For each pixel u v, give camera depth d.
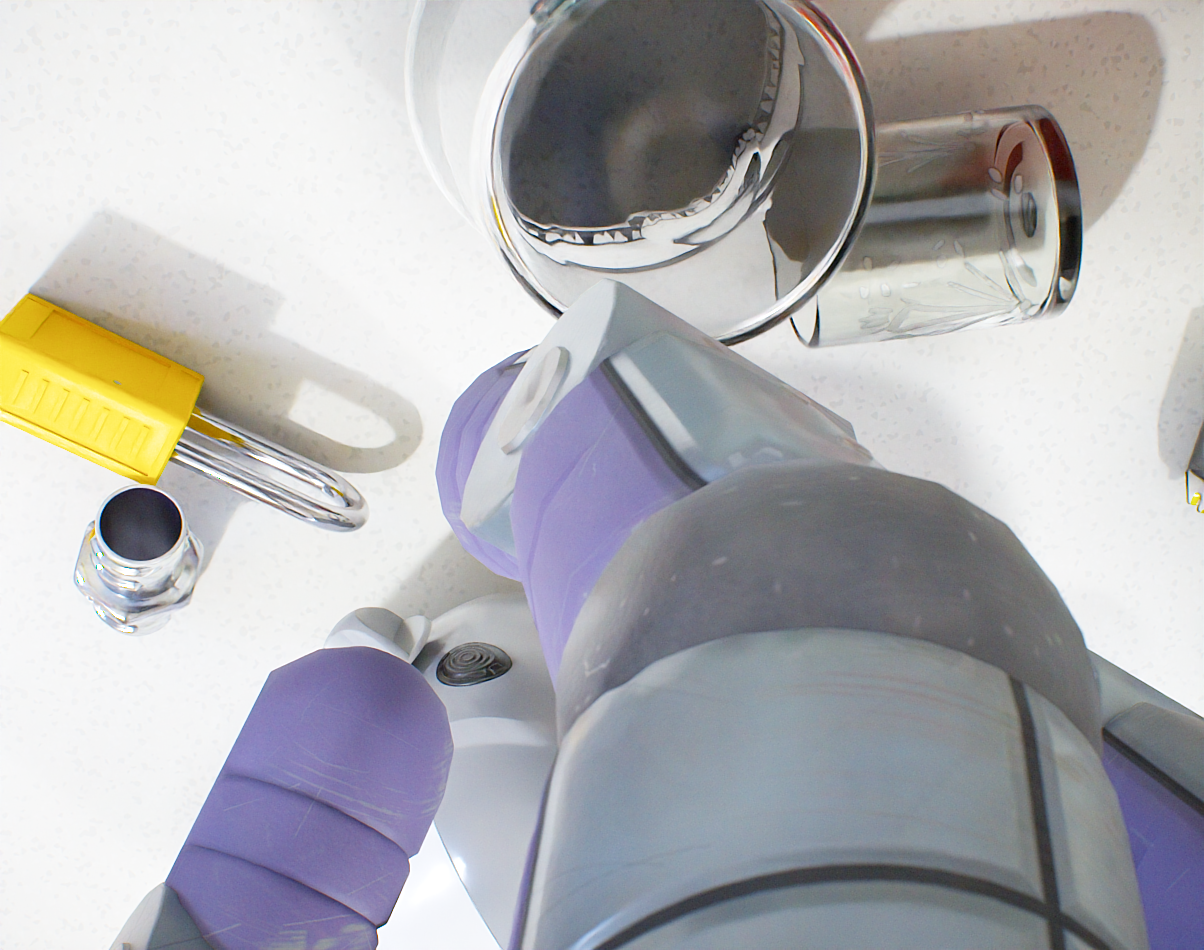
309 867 0.134
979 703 0.058
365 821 0.138
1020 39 0.398
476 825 0.330
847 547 0.064
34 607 0.423
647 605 0.067
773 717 0.057
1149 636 0.462
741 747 0.056
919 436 0.433
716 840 0.053
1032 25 0.397
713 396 0.083
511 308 0.408
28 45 0.374
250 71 0.382
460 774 0.336
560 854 0.058
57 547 0.418
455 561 0.431
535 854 0.061
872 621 0.062
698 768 0.056
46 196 0.387
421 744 0.142
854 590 0.062
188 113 0.383
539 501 0.090
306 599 0.430
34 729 0.435
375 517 0.424
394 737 0.140
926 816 0.053
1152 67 0.404
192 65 0.380
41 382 0.364
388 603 0.433
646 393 0.089
